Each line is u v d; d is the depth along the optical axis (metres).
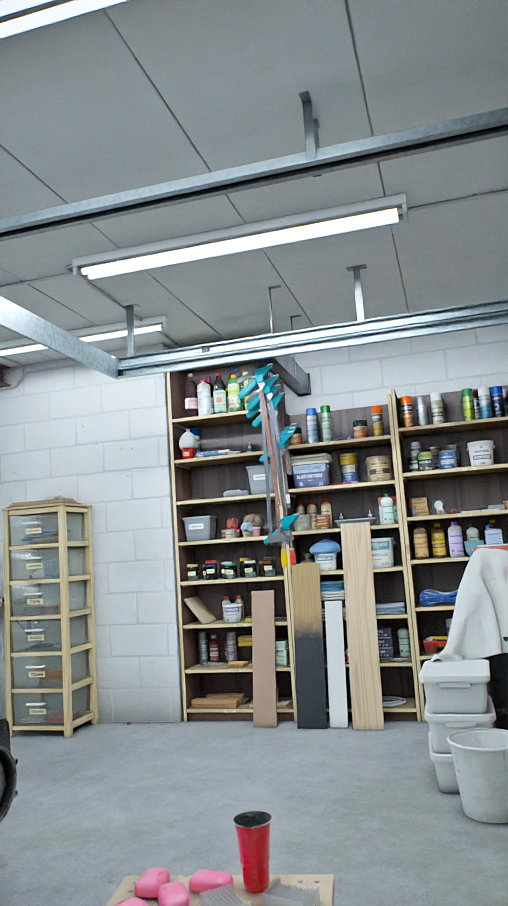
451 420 4.312
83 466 4.657
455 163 2.622
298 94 2.161
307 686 3.973
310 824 2.569
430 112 2.298
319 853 2.322
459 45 1.993
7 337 4.268
